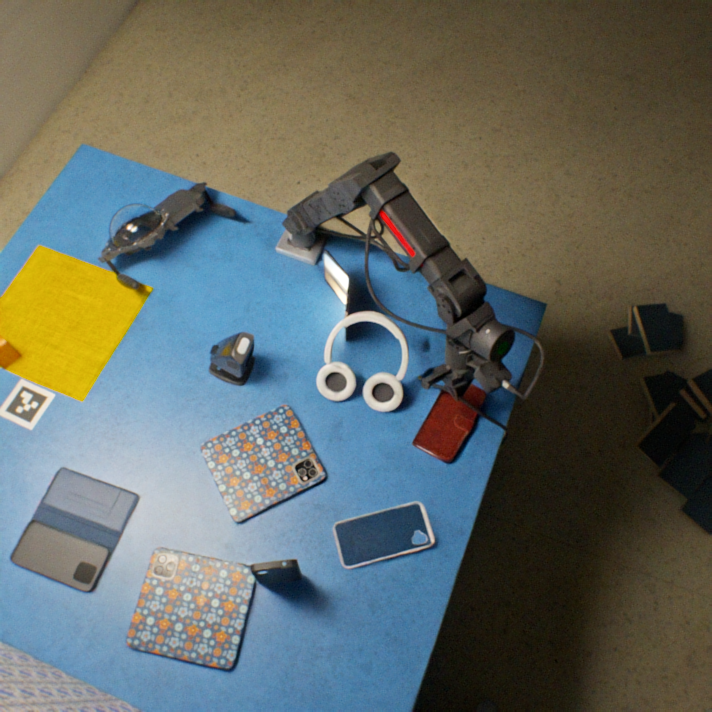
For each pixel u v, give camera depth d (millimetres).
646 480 2184
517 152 2740
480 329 1113
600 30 3044
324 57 2946
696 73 2943
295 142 2747
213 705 1137
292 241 1482
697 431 2256
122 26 3014
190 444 1325
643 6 3118
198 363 1397
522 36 3018
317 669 1162
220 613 1185
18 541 1241
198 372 1389
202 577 1210
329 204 1233
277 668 1162
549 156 2734
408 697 1146
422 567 1234
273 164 2699
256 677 1156
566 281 2491
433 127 2790
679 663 1958
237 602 1193
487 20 3058
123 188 1580
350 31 3015
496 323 1116
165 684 1149
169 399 1363
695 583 2053
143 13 3050
